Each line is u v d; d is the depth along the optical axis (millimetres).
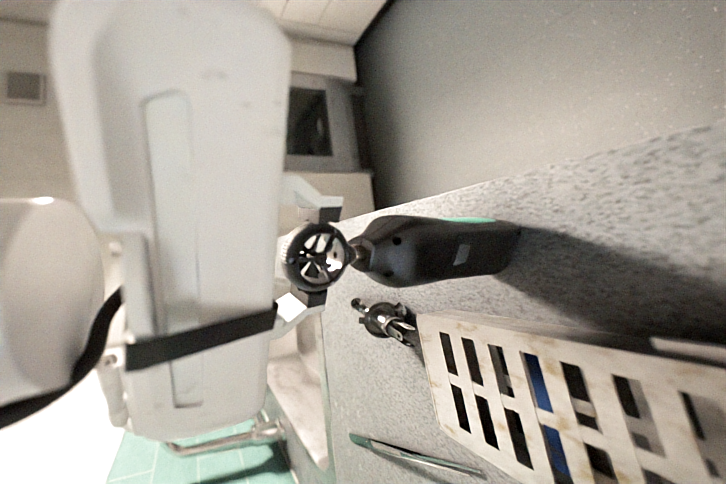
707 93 419
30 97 1346
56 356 67
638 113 484
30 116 1352
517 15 651
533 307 130
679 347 81
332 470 335
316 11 992
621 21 498
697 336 88
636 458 86
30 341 56
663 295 94
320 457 389
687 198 88
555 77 589
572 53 562
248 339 98
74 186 1359
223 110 66
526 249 131
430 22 878
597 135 533
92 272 103
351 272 277
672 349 82
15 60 1370
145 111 62
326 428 345
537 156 626
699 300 87
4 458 573
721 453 84
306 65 1093
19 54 1379
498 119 700
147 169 64
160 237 74
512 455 121
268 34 63
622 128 502
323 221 103
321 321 347
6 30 1379
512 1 659
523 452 134
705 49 419
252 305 92
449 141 834
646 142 96
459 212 163
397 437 223
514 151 669
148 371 85
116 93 53
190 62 59
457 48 796
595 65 532
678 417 79
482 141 741
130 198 60
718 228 83
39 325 60
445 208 172
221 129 67
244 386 106
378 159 1146
